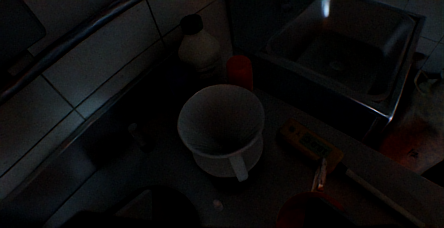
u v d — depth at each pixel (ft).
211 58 1.160
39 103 0.941
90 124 1.161
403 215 0.868
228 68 1.085
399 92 1.382
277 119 1.342
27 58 0.665
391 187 0.991
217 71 1.251
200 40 1.114
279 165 1.174
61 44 0.780
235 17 1.712
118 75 1.236
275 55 1.767
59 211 1.185
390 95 1.405
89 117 1.206
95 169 1.324
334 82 1.528
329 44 2.371
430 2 2.507
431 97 2.602
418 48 2.992
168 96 1.551
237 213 1.064
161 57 1.387
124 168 1.303
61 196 1.191
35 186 1.027
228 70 1.087
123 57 1.206
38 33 0.684
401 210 0.876
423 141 2.757
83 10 0.912
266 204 1.067
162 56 1.391
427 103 2.616
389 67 1.699
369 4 2.068
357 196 1.004
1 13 0.576
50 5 0.794
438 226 0.846
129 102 1.310
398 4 2.796
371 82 1.977
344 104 1.507
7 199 0.948
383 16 2.034
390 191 0.981
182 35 1.466
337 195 1.028
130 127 1.201
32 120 0.945
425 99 2.657
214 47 1.162
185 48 1.142
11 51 0.641
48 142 1.060
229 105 1.107
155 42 1.327
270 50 1.810
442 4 2.435
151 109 1.482
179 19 1.379
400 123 3.128
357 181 1.003
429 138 2.653
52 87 0.962
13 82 0.697
